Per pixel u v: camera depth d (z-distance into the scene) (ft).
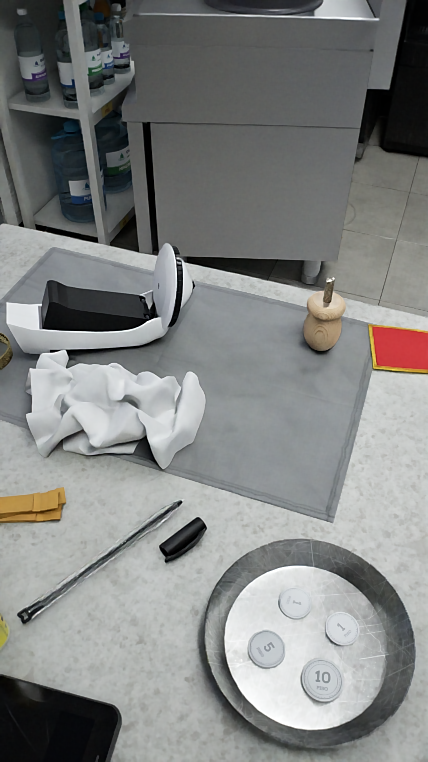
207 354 1.951
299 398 1.822
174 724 1.214
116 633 1.341
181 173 6.078
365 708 1.220
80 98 5.910
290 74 5.335
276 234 6.535
